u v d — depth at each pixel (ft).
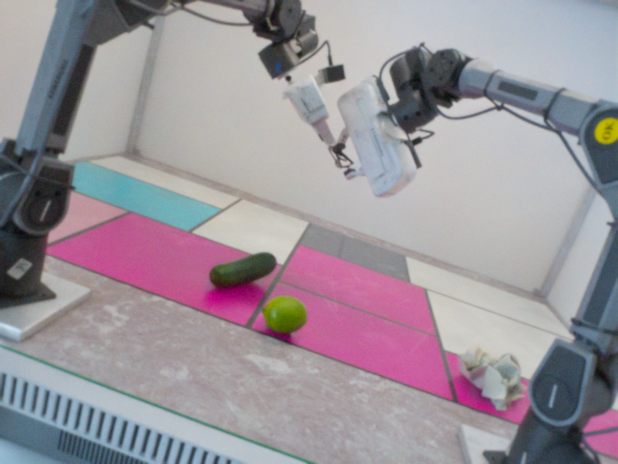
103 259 2.574
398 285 3.749
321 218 5.008
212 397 1.808
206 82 4.829
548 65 4.406
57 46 1.694
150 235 3.101
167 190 4.185
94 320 2.028
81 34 1.622
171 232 3.271
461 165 4.711
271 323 2.359
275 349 2.280
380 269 3.993
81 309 2.073
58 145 1.795
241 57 4.731
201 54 4.771
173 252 2.963
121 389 1.689
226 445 1.613
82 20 1.680
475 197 4.766
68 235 2.712
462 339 3.124
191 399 1.759
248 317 2.485
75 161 4.136
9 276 1.835
